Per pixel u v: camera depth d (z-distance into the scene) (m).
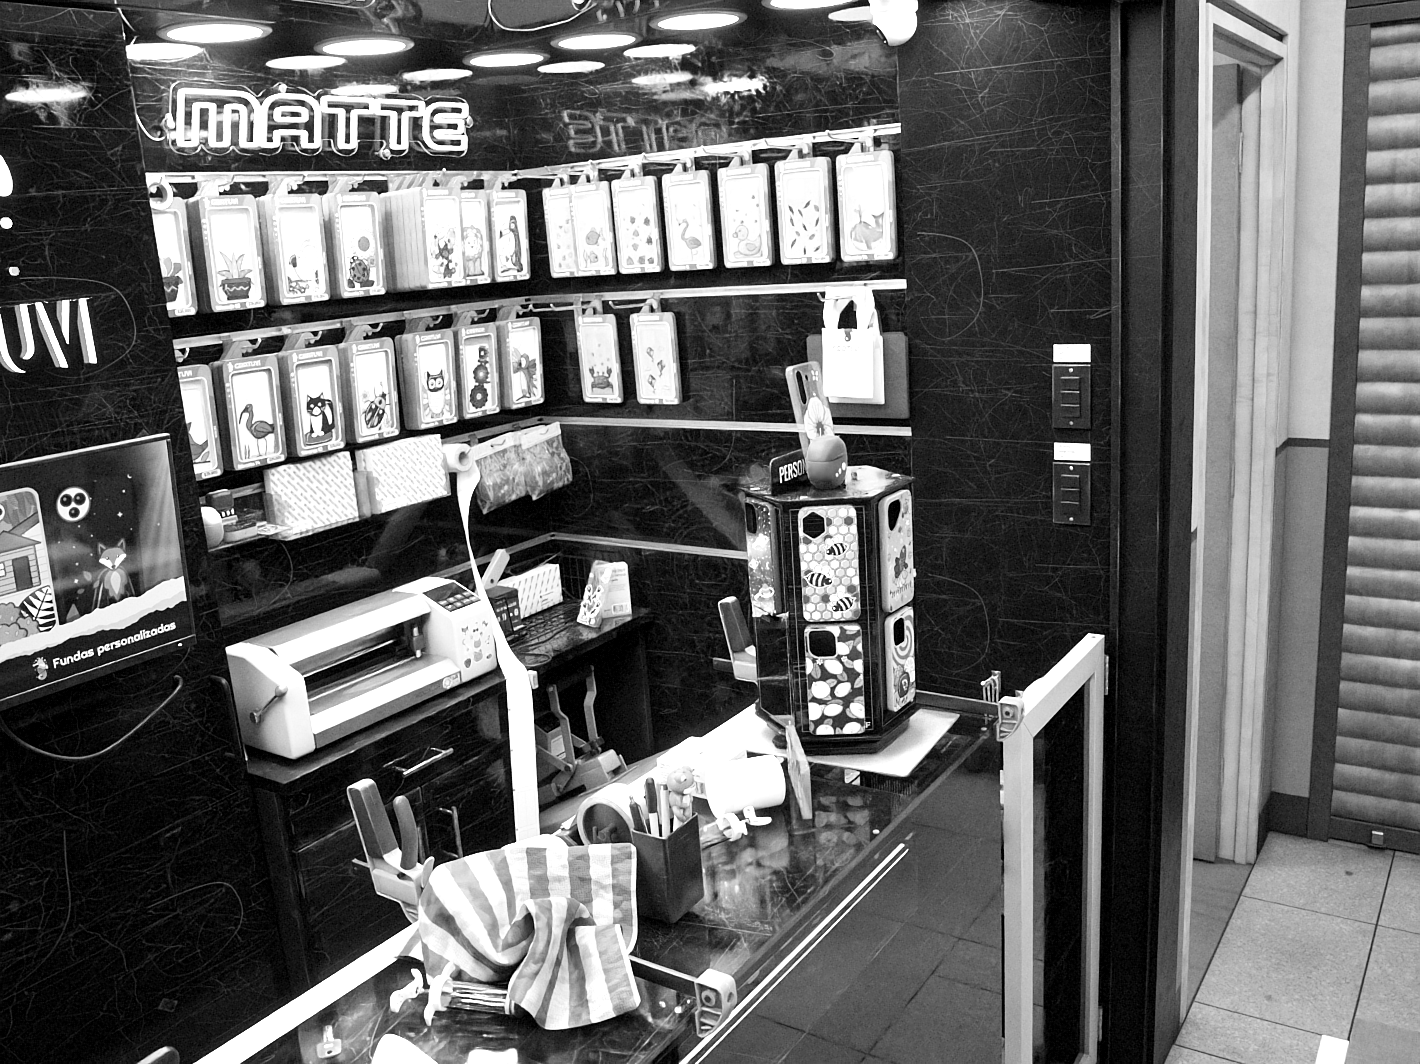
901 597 1.667
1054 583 2.286
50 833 1.793
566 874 1.306
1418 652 3.052
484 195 2.622
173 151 2.091
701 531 2.732
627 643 2.912
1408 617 3.044
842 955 1.531
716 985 1.129
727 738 1.788
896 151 2.257
